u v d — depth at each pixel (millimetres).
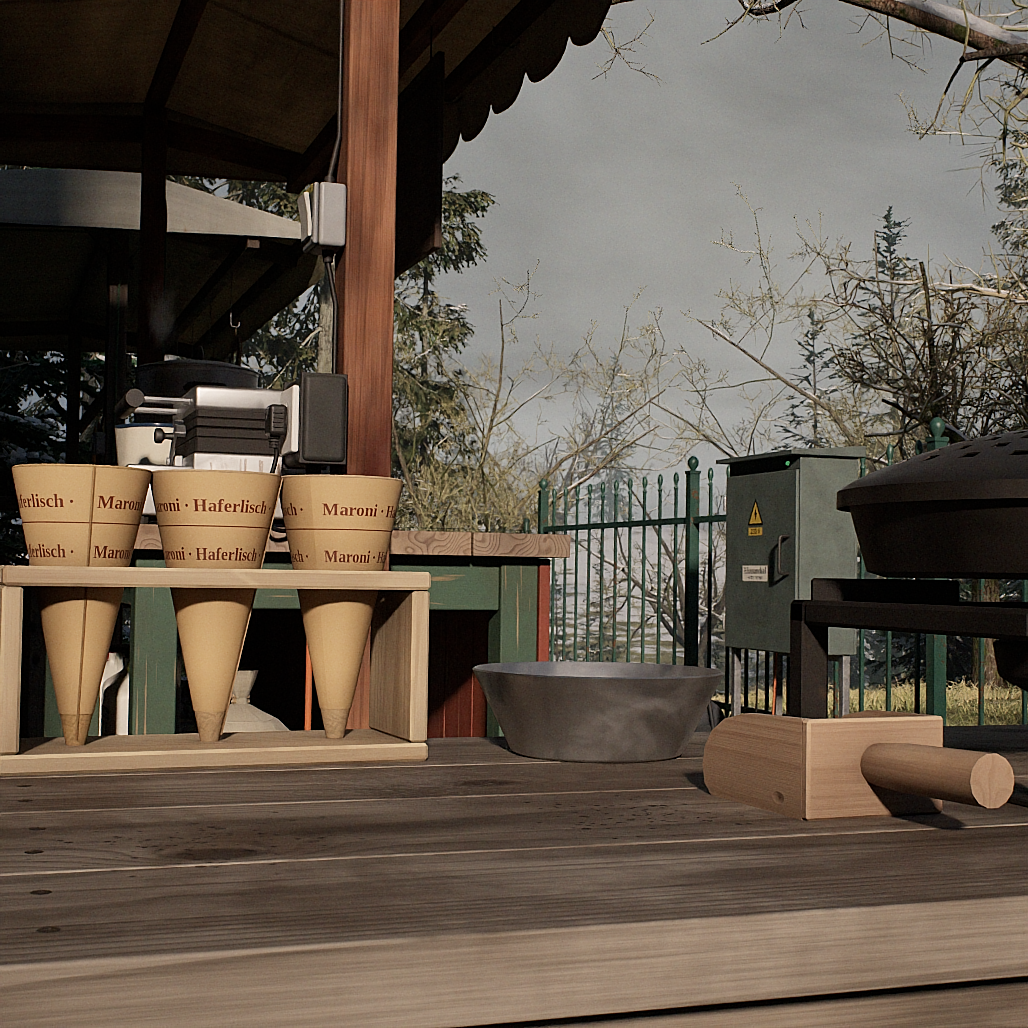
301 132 4550
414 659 1000
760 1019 606
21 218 5150
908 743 772
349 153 1942
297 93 4177
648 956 546
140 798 819
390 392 1950
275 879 611
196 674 981
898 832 747
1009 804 847
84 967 480
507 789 875
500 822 759
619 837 721
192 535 965
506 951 528
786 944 565
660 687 984
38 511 934
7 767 898
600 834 728
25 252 6462
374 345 1945
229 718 2203
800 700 1089
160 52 4170
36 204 5168
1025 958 600
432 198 3214
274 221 5446
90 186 5233
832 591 1090
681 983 550
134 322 8120
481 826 746
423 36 3350
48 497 929
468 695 2407
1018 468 896
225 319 7282
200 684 981
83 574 918
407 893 588
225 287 6702
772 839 722
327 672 1013
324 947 506
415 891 592
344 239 1935
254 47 3940
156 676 1940
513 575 2108
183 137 4589
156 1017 487
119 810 778
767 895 595
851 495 1001
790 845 706
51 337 8266
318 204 1926
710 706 6334
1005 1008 645
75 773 914
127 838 698
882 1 9023
